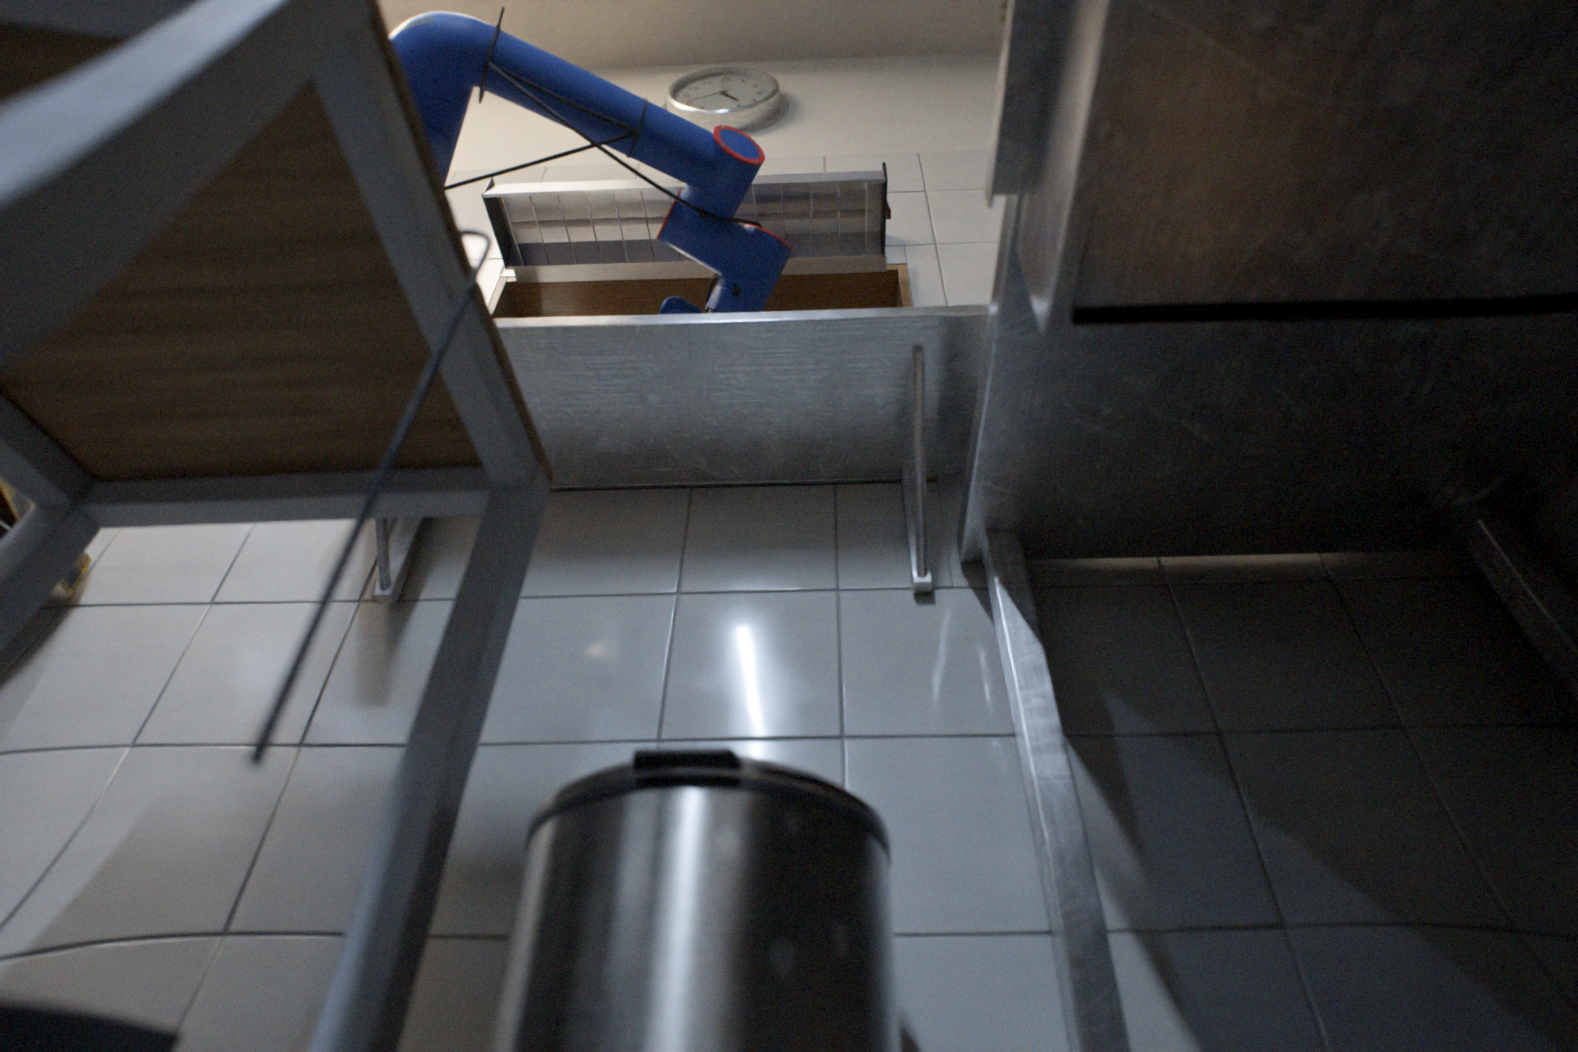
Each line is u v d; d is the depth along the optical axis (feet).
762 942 1.751
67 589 3.614
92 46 1.727
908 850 2.850
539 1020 1.705
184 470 2.588
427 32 3.388
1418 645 3.293
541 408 3.677
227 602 3.663
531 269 5.134
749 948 1.736
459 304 1.849
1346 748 3.025
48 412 2.419
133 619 3.617
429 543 3.844
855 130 6.500
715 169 3.888
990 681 3.263
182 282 2.108
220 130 1.235
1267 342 2.774
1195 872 2.764
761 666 3.344
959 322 3.353
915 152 6.197
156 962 2.696
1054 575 3.590
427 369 1.700
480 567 2.286
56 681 3.421
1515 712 3.089
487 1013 2.562
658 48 7.406
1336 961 2.565
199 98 1.197
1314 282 2.140
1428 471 3.194
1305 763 2.995
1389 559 3.578
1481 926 2.629
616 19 7.232
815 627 3.457
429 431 2.473
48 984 2.692
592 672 3.358
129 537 3.941
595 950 1.742
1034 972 2.587
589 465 3.924
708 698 3.258
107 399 2.383
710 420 3.722
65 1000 2.658
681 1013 1.637
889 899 2.136
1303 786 2.939
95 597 3.705
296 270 2.087
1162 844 2.830
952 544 3.723
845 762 3.066
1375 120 1.842
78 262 0.999
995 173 2.257
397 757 3.147
